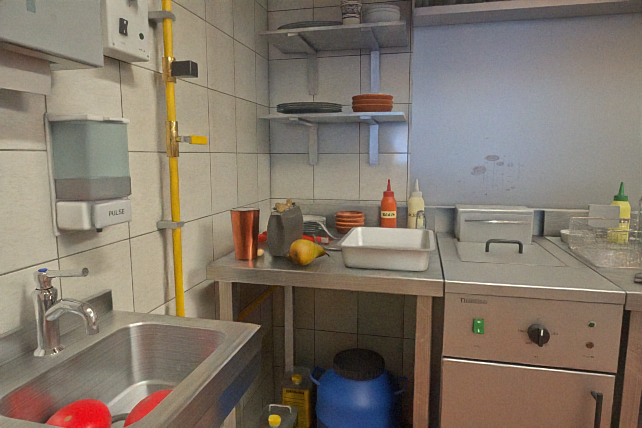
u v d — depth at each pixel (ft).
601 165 5.240
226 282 4.006
